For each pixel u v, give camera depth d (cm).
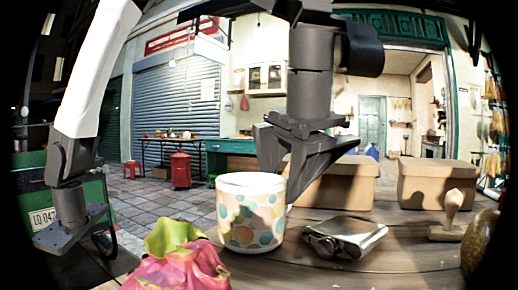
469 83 221.7
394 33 267.7
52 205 64.7
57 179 21.0
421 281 15.9
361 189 39.0
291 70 26.7
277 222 25.8
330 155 28.3
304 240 28.5
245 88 349.2
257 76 340.6
